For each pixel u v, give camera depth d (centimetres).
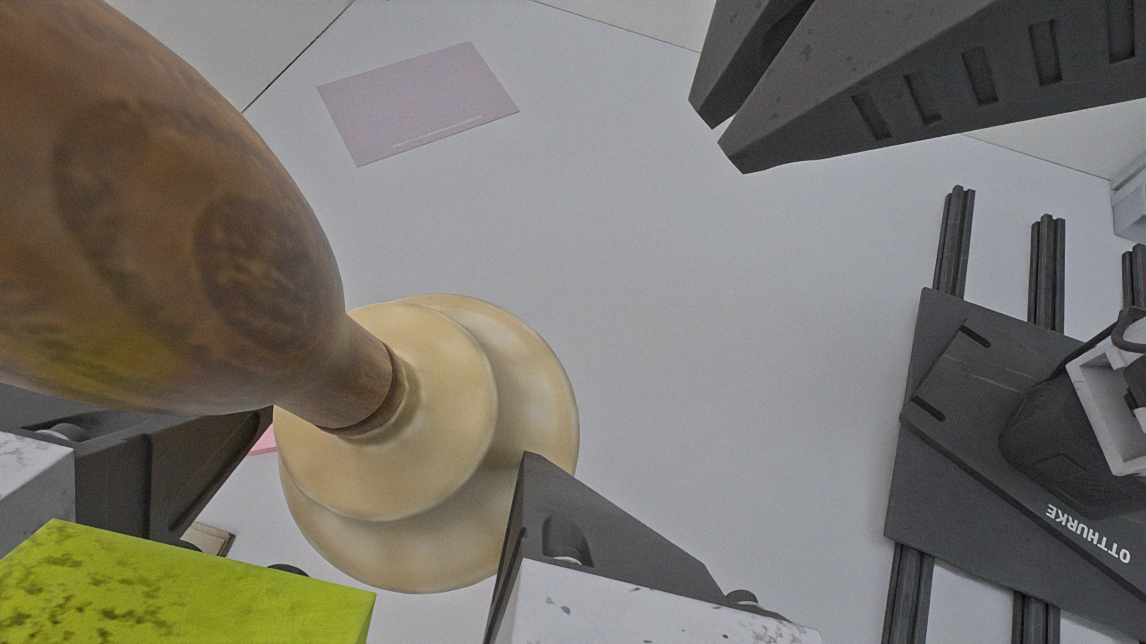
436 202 57.5
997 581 41.5
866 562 43.9
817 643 8.0
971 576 43.8
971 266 57.4
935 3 6.3
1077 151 62.8
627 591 7.8
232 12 56.4
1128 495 39.0
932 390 46.8
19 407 8.5
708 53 9.5
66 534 5.0
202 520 42.7
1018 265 57.8
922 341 50.0
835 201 60.4
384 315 12.1
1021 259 58.2
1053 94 6.8
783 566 43.4
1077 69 6.4
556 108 64.5
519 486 12.5
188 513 10.8
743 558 43.5
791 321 53.4
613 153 61.8
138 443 8.8
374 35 68.4
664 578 8.9
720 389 49.8
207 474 11.2
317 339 5.7
